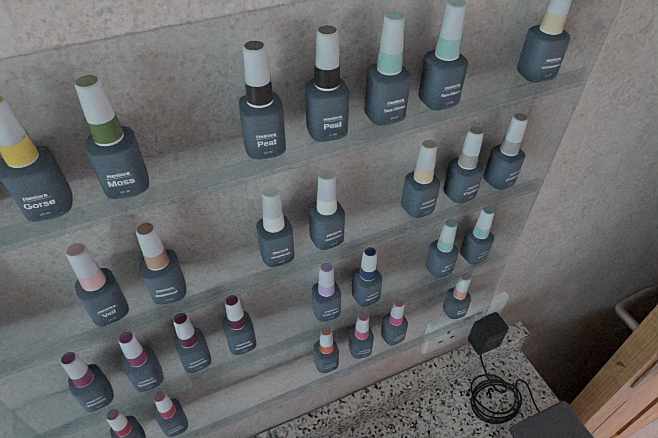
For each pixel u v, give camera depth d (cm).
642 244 92.6
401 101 37.6
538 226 70.1
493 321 81.0
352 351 65.7
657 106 61.1
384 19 34.0
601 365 150.7
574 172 63.9
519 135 47.9
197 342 49.9
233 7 31.7
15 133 28.3
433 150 44.3
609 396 85.1
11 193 30.2
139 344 47.0
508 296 80.9
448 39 36.5
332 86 34.7
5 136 28.0
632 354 77.5
